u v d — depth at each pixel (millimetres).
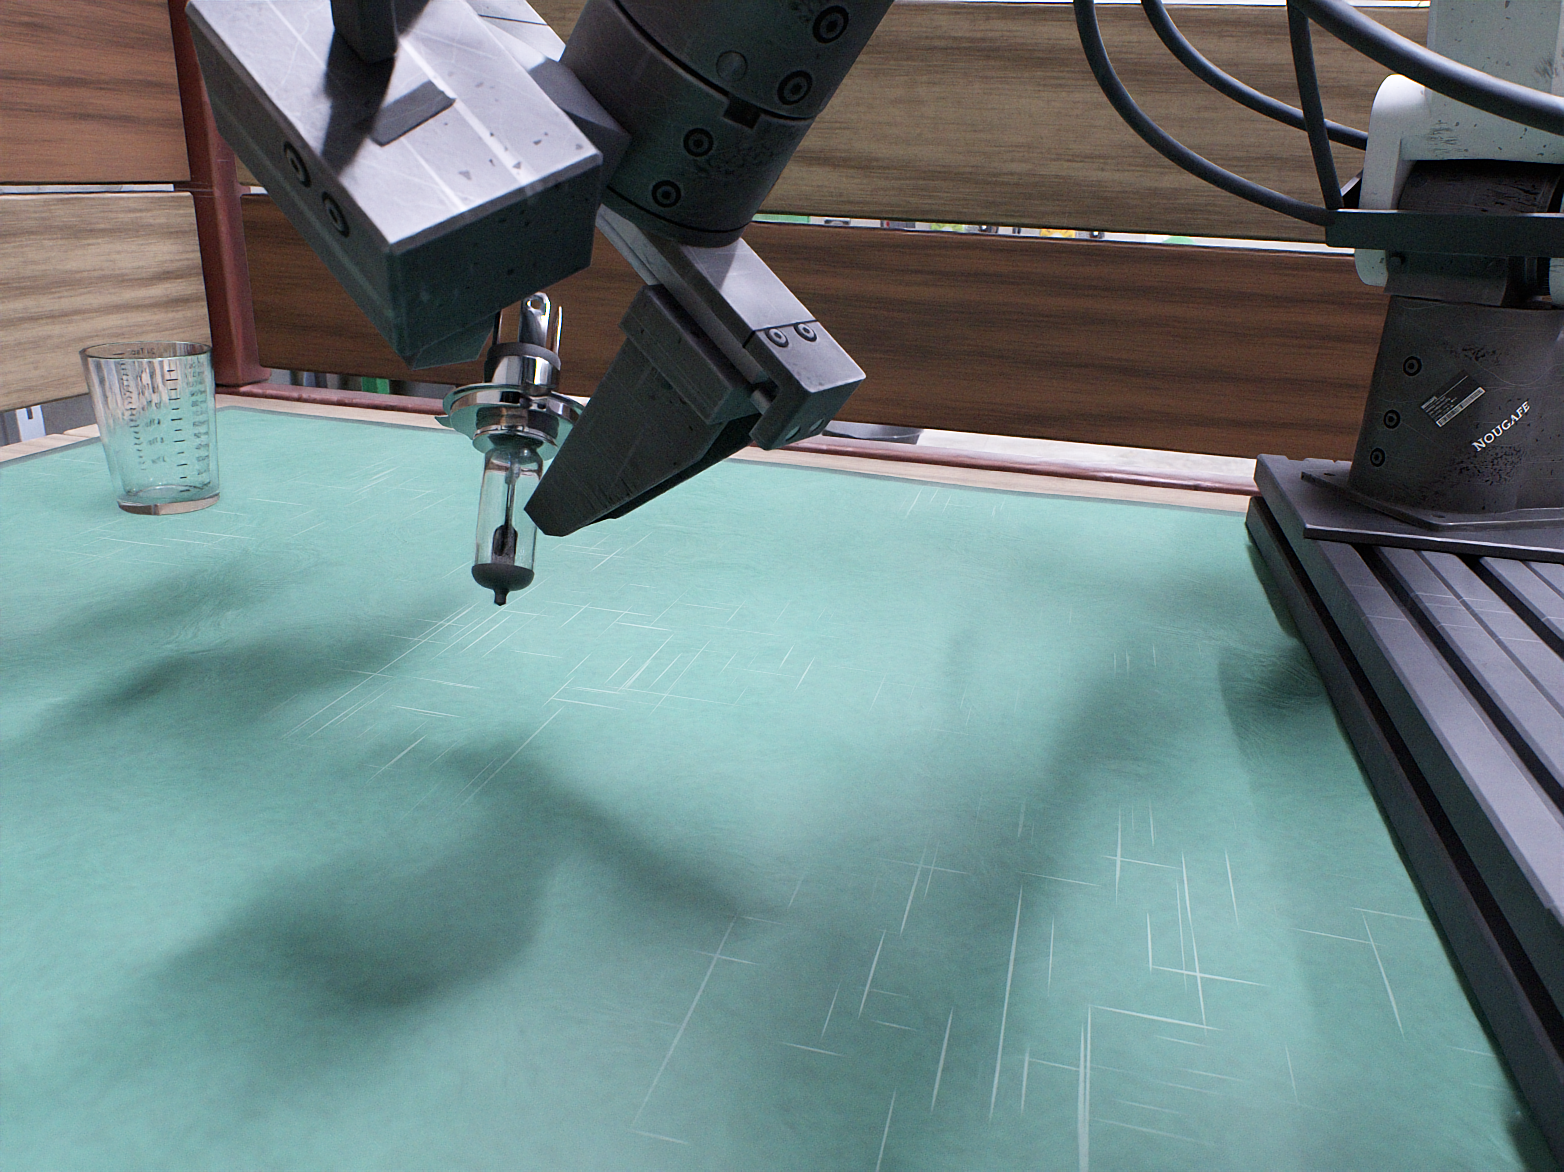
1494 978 268
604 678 430
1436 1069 257
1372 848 341
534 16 308
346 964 275
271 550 549
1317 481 554
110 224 765
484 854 320
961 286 735
